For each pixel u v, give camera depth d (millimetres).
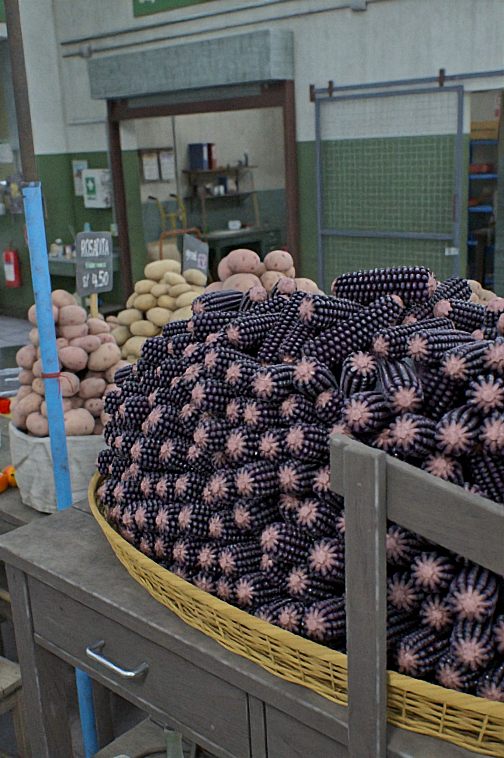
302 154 6783
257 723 1048
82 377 2434
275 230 10648
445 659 865
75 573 1265
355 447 793
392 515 796
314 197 6804
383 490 787
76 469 2334
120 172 8352
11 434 2424
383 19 6012
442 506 754
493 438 807
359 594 825
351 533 813
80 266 2437
